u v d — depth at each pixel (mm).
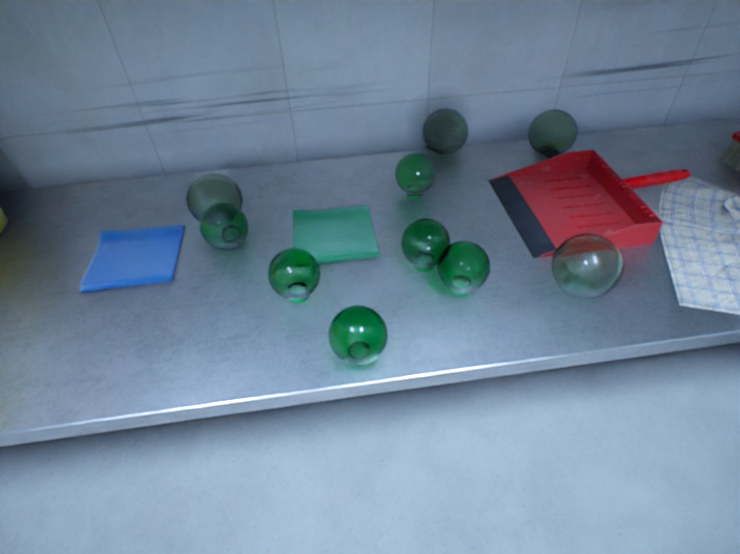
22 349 685
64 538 685
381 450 766
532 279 758
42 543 681
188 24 855
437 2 889
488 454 757
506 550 657
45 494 731
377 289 751
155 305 740
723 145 1038
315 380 633
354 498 714
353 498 714
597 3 931
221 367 652
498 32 943
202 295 753
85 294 762
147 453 774
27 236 875
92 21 831
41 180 1023
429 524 684
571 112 1092
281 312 722
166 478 743
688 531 668
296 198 938
